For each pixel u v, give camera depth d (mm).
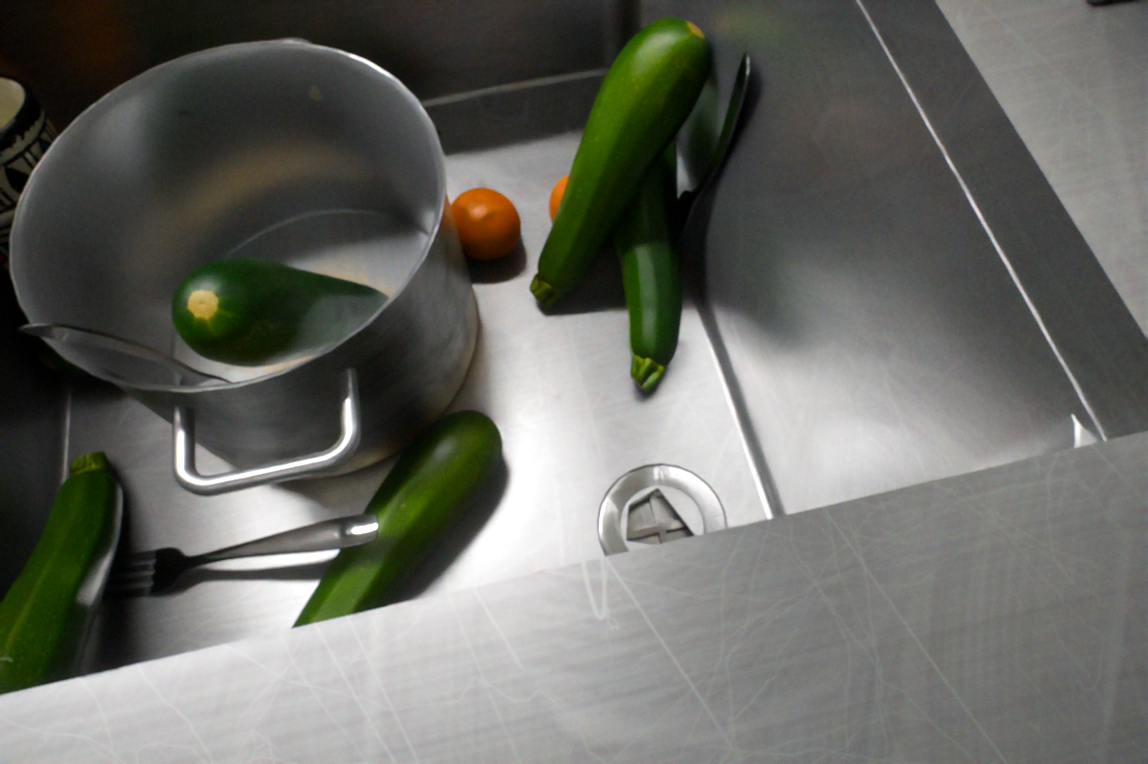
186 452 348
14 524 427
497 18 546
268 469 342
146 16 486
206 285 305
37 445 462
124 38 496
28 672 352
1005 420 217
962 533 146
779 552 145
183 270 507
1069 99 192
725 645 138
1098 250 172
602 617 141
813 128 297
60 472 473
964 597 140
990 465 228
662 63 379
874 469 308
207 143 463
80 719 135
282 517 459
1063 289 183
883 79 240
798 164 318
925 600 140
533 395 489
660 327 468
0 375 442
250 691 137
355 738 133
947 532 146
